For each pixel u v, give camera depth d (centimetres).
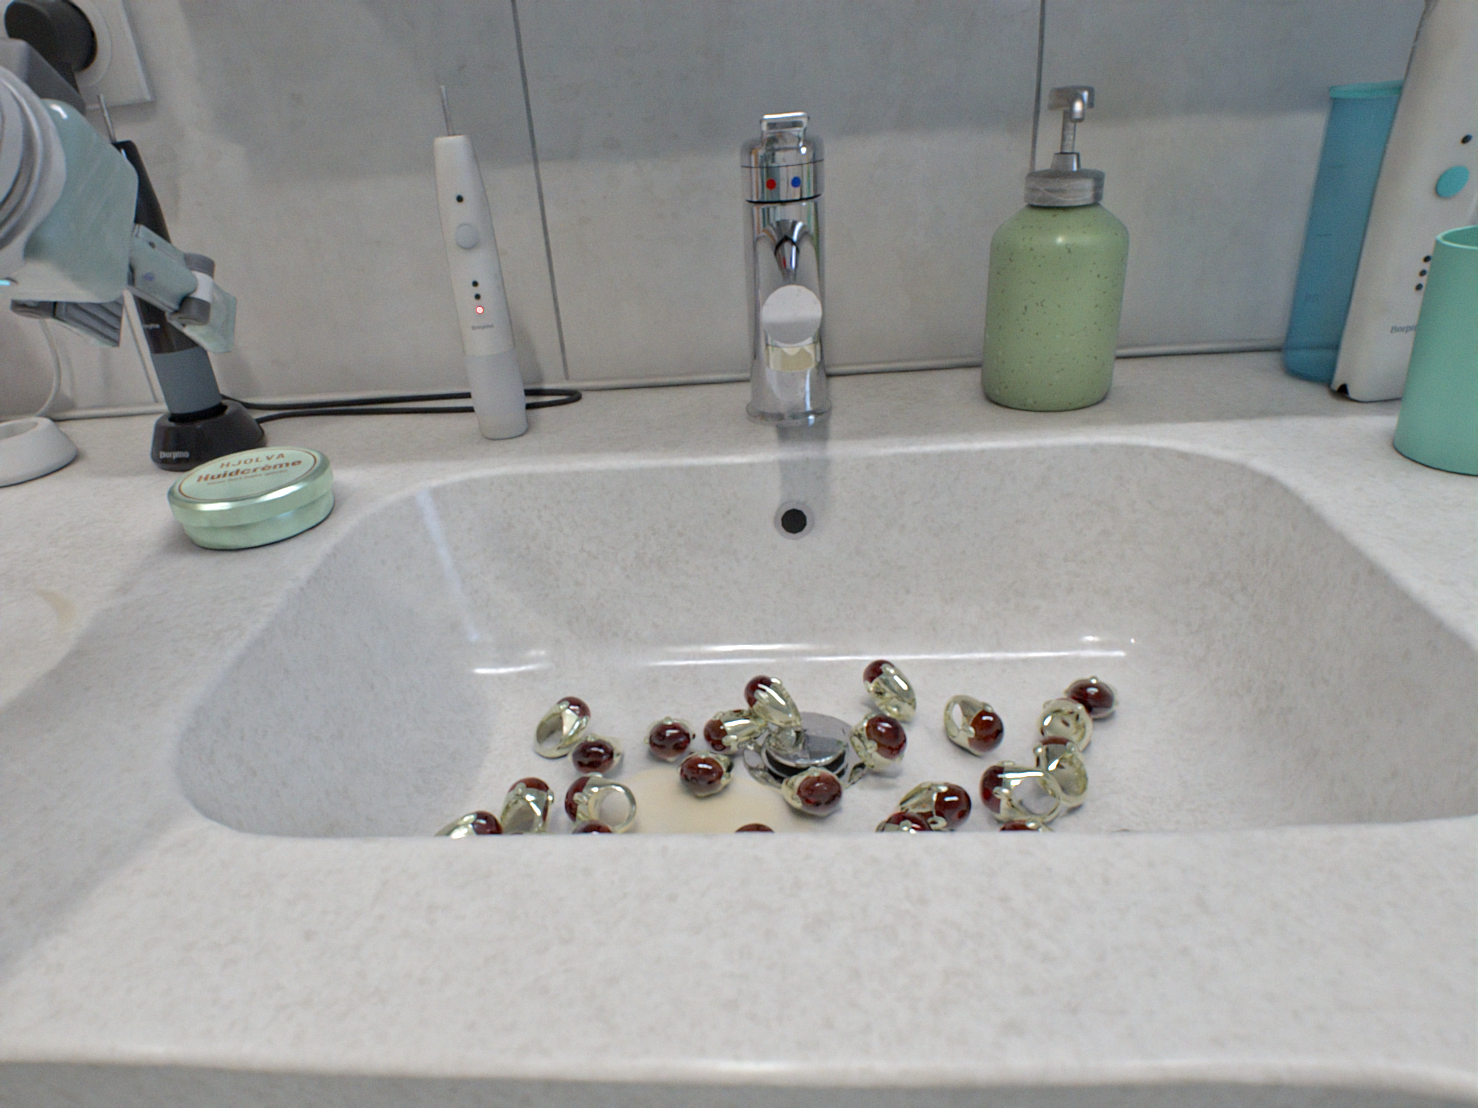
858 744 46.1
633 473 52.7
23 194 27.7
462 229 51.5
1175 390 55.2
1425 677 33.7
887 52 54.8
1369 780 35.4
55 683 37.0
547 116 57.7
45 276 30.0
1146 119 55.3
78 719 34.7
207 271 38.2
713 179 58.7
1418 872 23.6
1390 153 46.3
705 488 52.5
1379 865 23.9
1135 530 50.3
